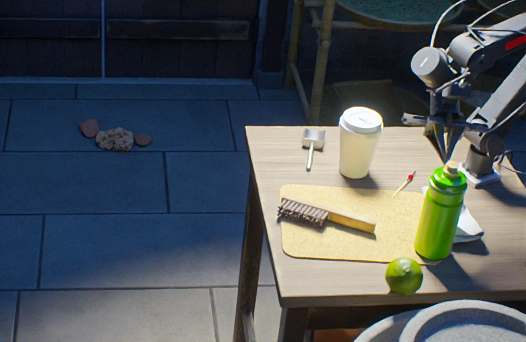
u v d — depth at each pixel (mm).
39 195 3084
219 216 3072
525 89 1970
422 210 1802
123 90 3678
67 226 2964
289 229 1876
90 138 3384
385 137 2196
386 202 1977
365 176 2057
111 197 3107
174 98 3661
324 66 3193
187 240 2958
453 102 1817
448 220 1771
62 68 3660
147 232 2974
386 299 1755
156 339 2594
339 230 1886
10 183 3124
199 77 3758
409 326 1570
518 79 1975
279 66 3736
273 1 3568
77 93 3634
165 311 2688
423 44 3786
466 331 1604
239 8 3603
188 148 3382
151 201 3107
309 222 1890
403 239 1879
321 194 1982
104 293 2727
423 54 1824
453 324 1611
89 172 3213
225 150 3395
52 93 3617
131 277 2794
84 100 3594
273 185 2002
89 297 2708
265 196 1967
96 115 3514
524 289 1789
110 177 3199
